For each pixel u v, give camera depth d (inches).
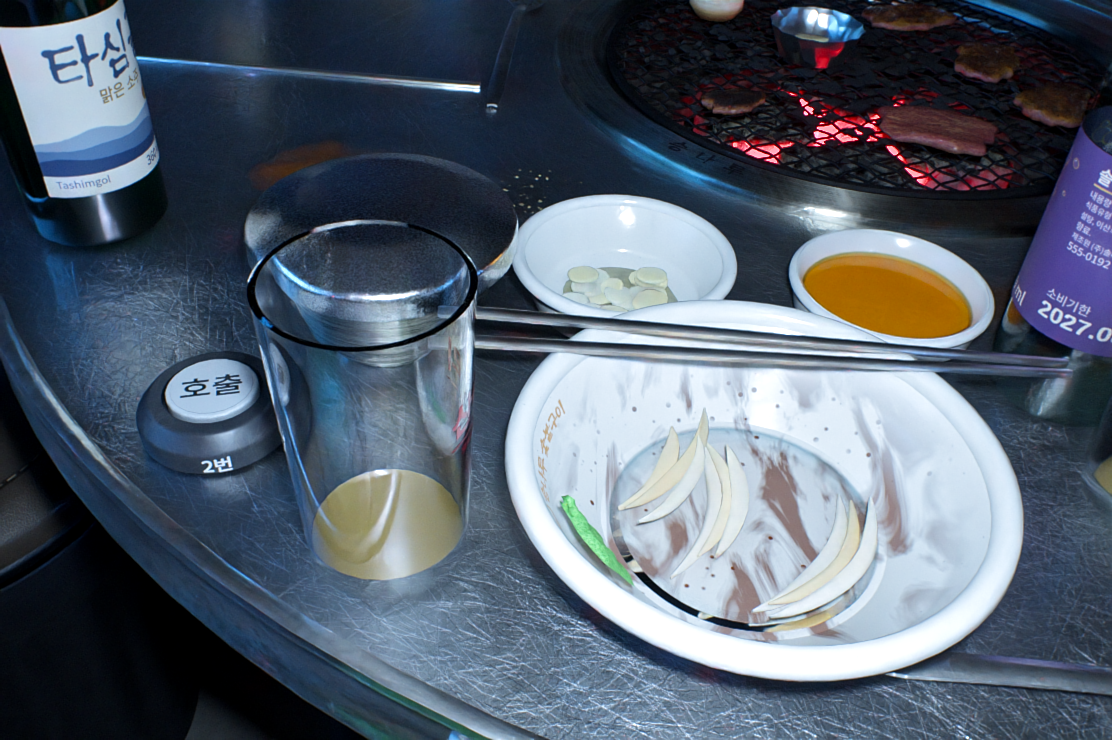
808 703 12.02
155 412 14.39
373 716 12.48
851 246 18.79
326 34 26.85
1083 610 13.28
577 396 14.26
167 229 19.24
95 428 15.02
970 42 27.13
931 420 13.96
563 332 16.60
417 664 12.18
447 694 11.70
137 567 32.94
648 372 15.06
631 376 14.93
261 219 15.61
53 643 30.67
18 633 28.86
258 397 14.89
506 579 13.22
